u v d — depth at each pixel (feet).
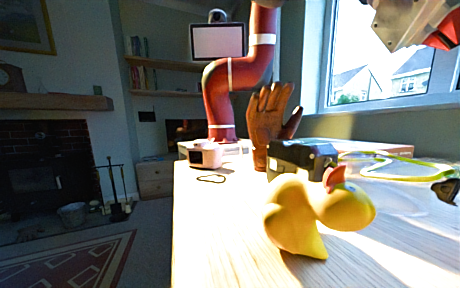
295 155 0.730
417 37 0.706
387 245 0.503
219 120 2.420
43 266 3.128
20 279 2.868
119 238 3.870
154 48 6.194
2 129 4.970
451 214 0.660
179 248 0.508
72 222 4.212
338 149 1.286
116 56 4.898
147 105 6.426
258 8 1.778
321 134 3.247
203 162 1.414
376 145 1.459
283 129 1.257
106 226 4.379
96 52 4.708
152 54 6.202
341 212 0.363
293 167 0.750
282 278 0.403
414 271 0.414
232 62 2.045
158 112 6.617
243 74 2.062
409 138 2.024
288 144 0.815
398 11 0.668
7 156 5.108
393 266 0.429
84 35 4.549
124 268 3.067
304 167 0.684
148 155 6.746
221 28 2.297
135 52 5.367
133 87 5.453
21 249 3.608
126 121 5.277
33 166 4.426
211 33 2.309
